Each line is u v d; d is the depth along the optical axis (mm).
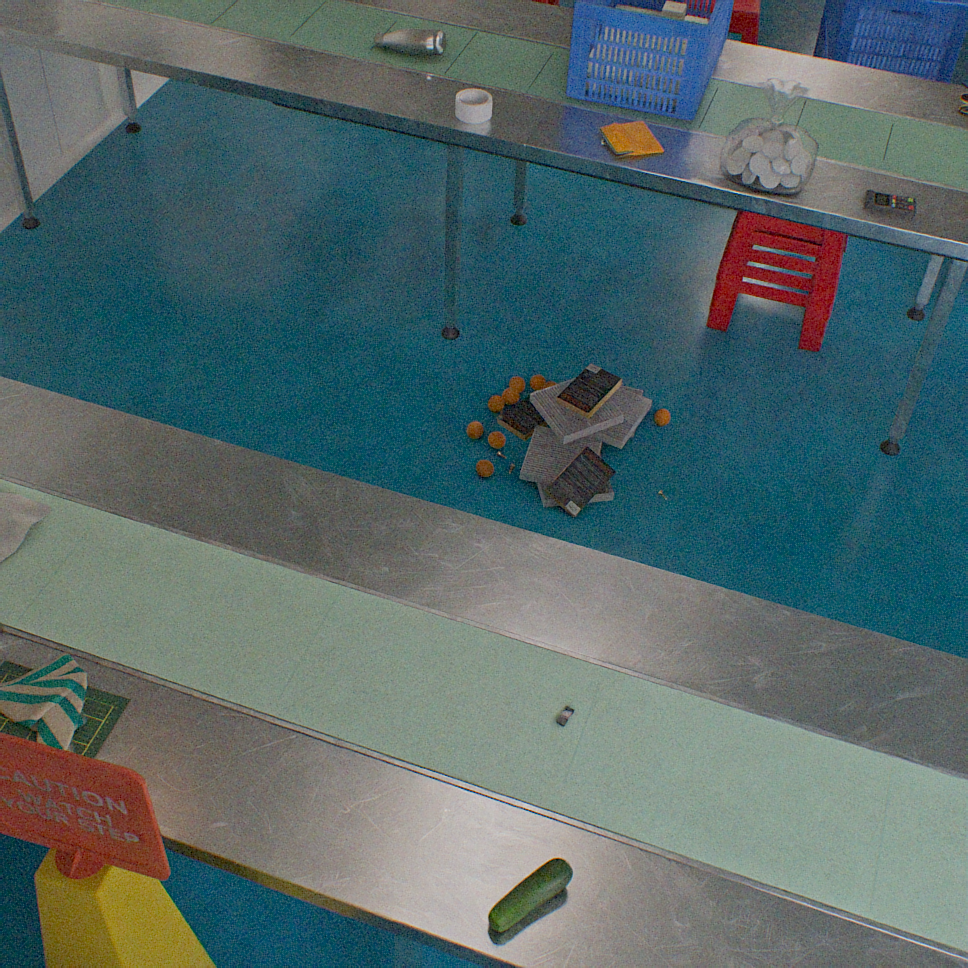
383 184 4658
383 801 2040
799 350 4084
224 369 3916
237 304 4140
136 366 3910
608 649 2267
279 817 2014
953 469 3729
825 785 2089
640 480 3650
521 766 2092
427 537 2436
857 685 2233
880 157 3454
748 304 4241
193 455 2566
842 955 1891
